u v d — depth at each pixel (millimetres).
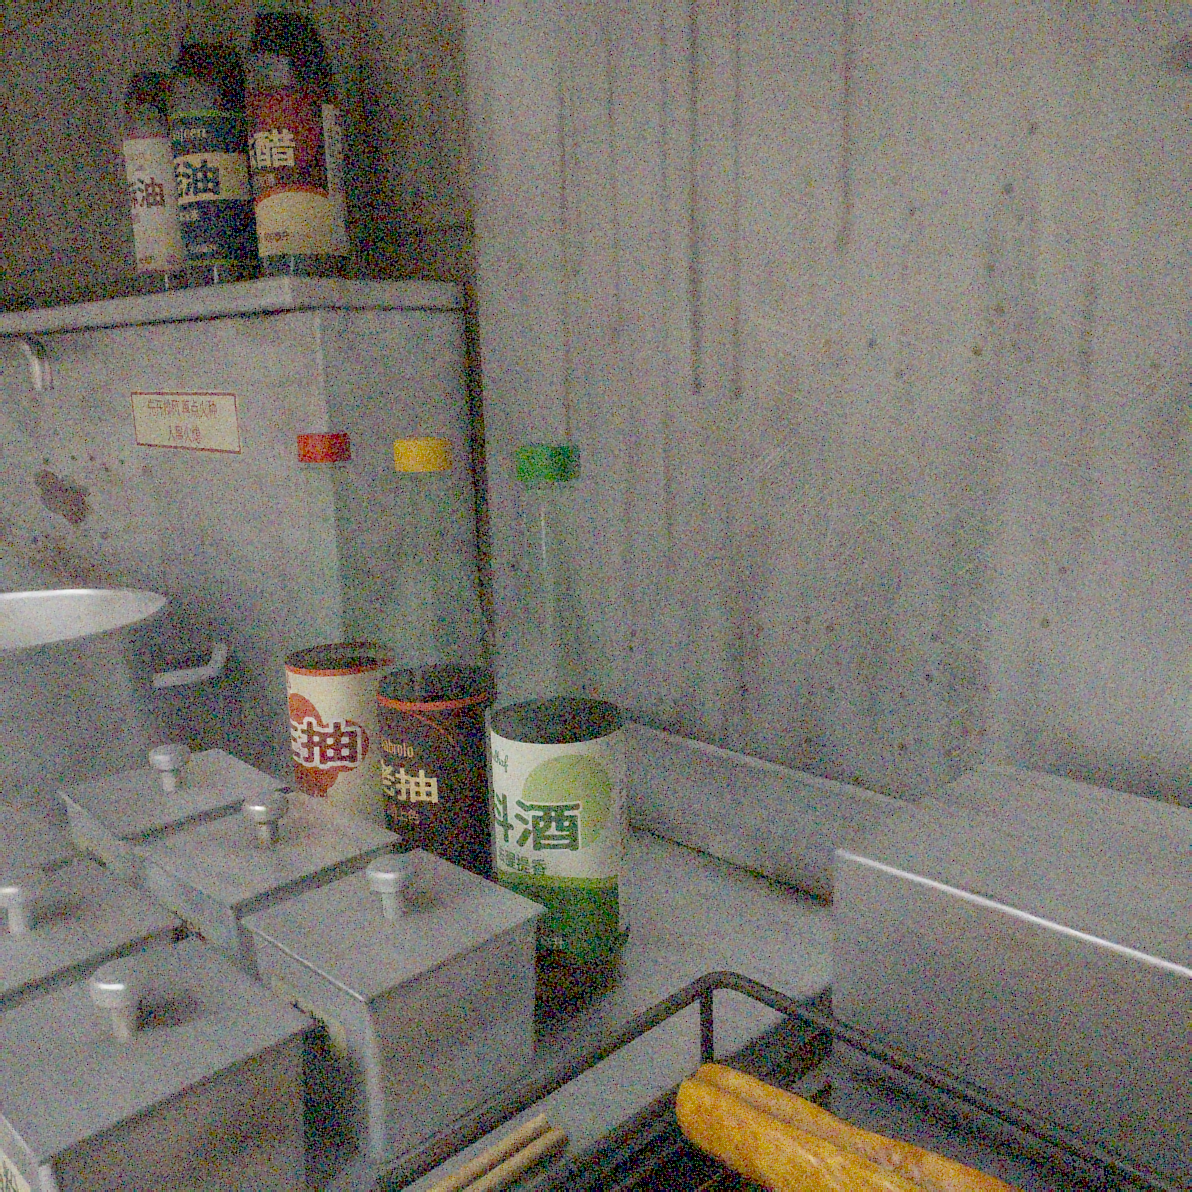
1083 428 525
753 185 633
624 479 744
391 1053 433
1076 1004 395
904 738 622
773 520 661
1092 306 513
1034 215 525
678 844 723
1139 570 517
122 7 1146
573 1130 459
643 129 684
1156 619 516
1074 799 502
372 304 777
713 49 638
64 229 1347
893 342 587
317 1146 454
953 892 423
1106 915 400
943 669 597
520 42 747
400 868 470
